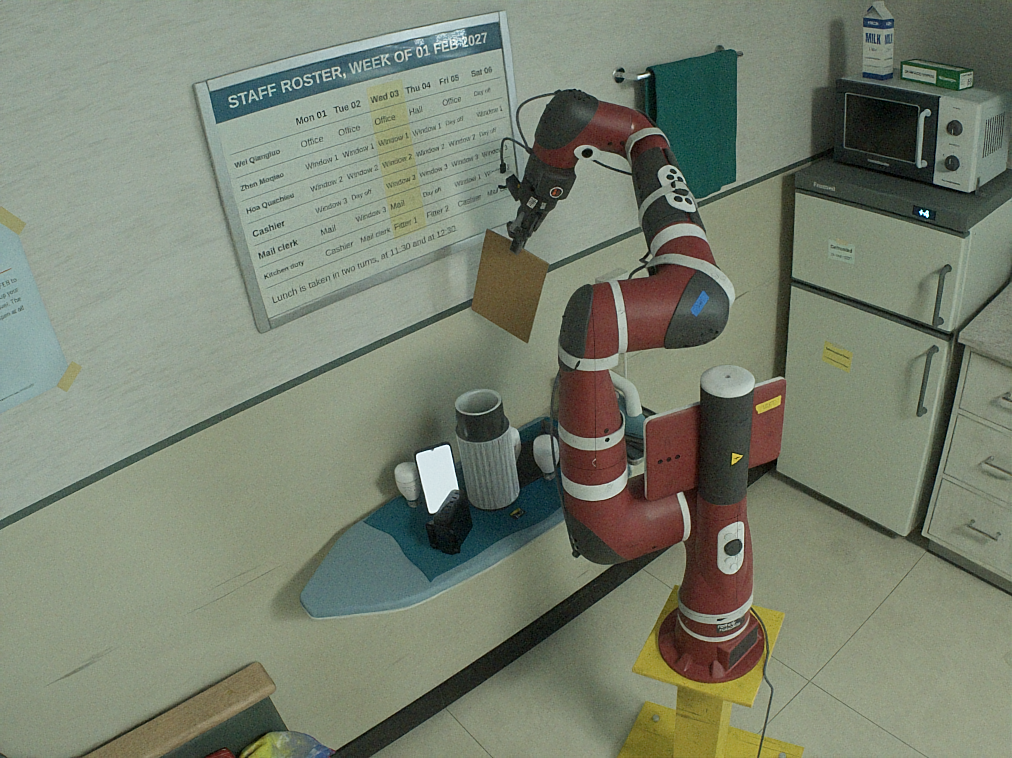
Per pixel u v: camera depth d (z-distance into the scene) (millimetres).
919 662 2010
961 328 2016
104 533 1317
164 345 1278
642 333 1058
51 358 1151
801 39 2085
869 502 2436
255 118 1226
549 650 2270
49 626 1294
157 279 1229
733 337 2379
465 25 1399
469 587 2016
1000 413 1920
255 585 1579
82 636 1348
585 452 1162
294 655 1716
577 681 2160
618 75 1691
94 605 1346
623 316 1049
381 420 1640
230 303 1332
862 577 2330
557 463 1711
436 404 1721
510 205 1636
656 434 1163
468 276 1648
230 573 1528
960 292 1913
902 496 2311
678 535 1287
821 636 2163
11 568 1211
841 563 2397
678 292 1053
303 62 1234
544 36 1539
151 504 1362
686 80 1731
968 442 2043
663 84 1685
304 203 1342
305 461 1554
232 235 1275
